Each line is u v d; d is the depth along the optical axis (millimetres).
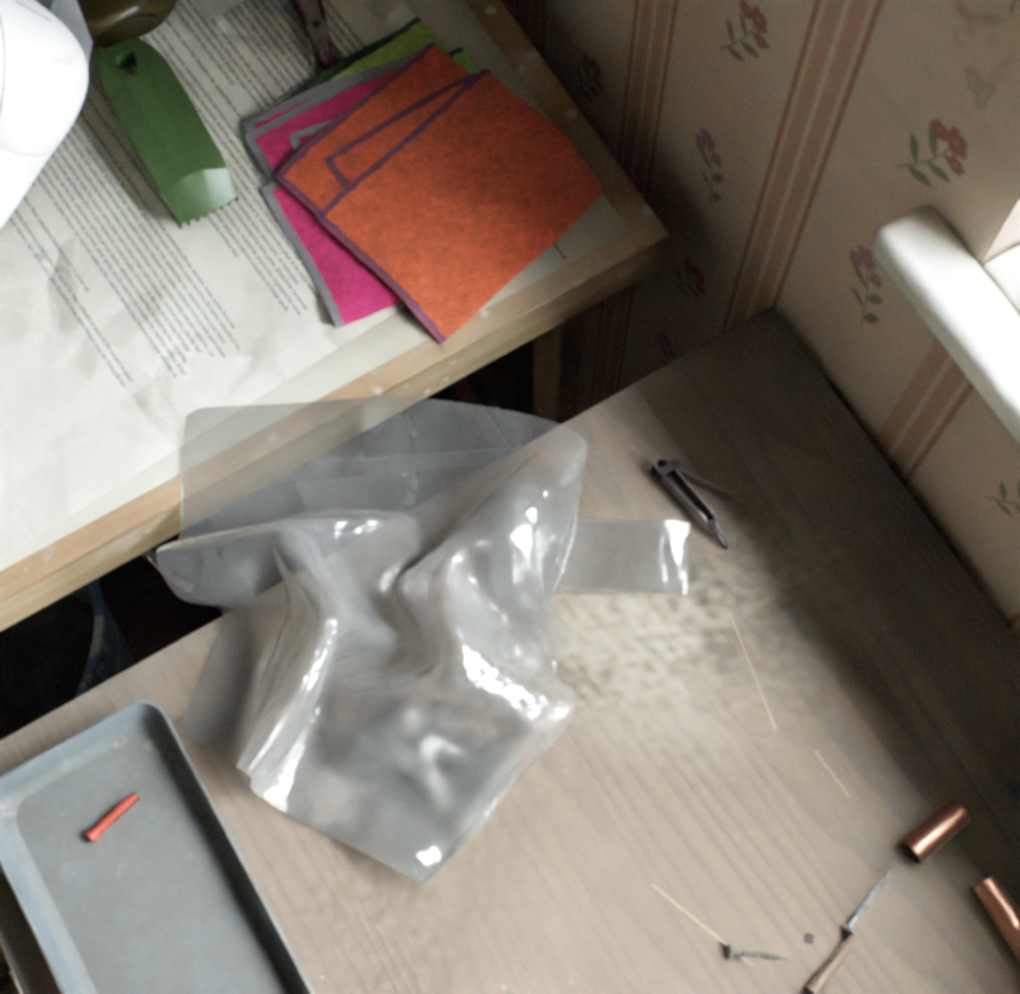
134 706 784
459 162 899
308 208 901
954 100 630
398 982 758
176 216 885
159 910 766
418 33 950
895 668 817
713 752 800
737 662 817
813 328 873
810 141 761
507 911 771
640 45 889
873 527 845
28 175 630
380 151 904
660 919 770
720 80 817
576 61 995
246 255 899
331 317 885
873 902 774
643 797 791
